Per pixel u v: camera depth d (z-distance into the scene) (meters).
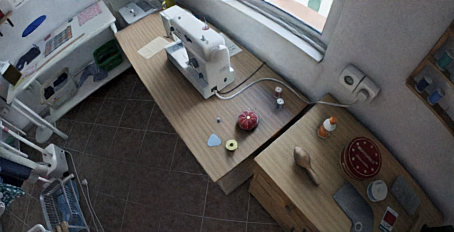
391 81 0.491
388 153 0.609
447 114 0.339
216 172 0.743
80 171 1.514
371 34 0.468
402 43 0.394
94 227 1.266
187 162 1.527
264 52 1.001
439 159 0.421
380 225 0.485
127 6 1.551
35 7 1.120
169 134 1.658
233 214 1.312
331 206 0.547
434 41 0.305
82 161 1.563
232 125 0.839
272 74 0.965
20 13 1.041
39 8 1.155
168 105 0.910
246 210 1.321
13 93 1.013
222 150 0.786
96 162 1.555
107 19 1.293
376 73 0.528
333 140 0.659
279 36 0.792
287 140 0.673
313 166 0.619
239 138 0.807
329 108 0.725
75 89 1.681
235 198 1.370
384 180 0.561
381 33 0.437
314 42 0.757
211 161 0.766
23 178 0.872
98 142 1.655
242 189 1.399
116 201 1.381
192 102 0.909
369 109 0.631
